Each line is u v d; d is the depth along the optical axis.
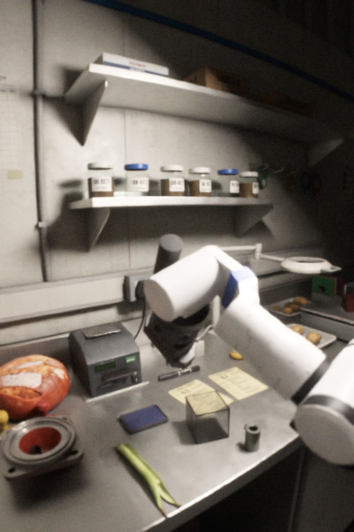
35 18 0.813
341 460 0.274
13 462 0.499
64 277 0.997
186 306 0.420
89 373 0.792
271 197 1.482
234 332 0.384
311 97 1.573
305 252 1.636
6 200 0.864
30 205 0.906
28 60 0.826
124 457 0.597
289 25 1.421
